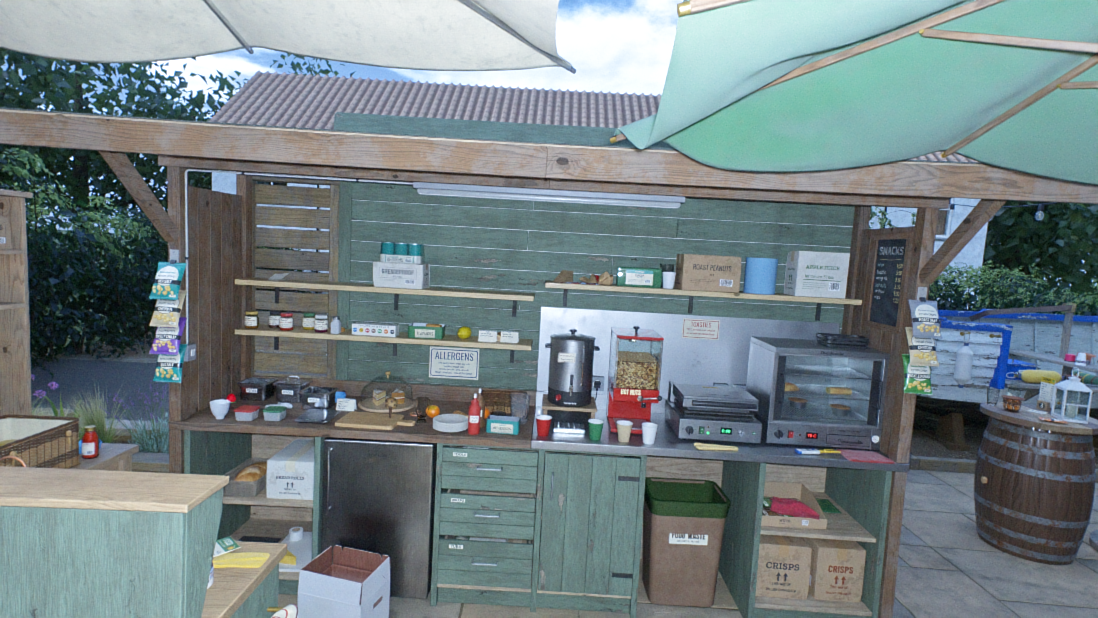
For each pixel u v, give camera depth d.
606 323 3.587
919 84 1.291
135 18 1.679
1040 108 1.399
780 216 3.522
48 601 1.362
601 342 3.598
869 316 3.272
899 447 2.940
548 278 3.576
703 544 3.151
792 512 3.152
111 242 10.903
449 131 3.482
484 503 3.004
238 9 1.669
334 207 3.552
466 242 3.562
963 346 5.538
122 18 1.676
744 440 3.075
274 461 3.087
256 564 1.723
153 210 2.702
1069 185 2.005
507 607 3.109
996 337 5.577
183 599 1.367
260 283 3.346
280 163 2.850
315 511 3.038
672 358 3.602
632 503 2.994
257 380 3.524
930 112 1.364
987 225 19.747
